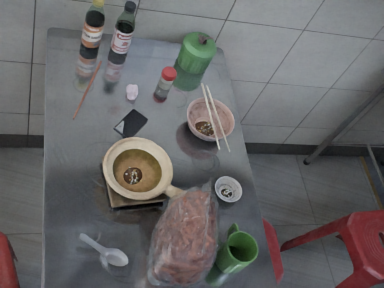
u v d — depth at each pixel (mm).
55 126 1323
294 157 2545
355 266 1804
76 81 1426
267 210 2311
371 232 1861
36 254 1865
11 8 1435
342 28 1747
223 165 1430
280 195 2383
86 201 1234
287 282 2139
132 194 1191
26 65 1654
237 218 1348
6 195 1952
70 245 1161
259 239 1334
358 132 2454
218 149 1456
